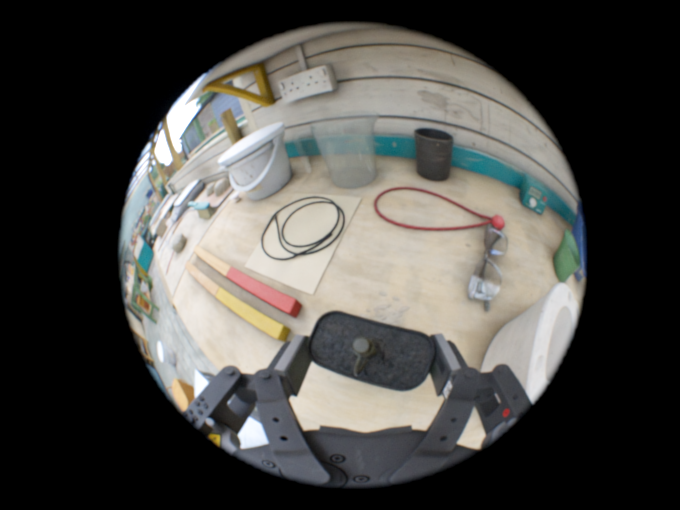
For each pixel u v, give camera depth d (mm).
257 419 186
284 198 401
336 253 289
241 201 451
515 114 147
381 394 169
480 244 251
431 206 311
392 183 362
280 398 51
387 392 169
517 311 176
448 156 294
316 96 340
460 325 195
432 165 317
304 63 227
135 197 1243
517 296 188
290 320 241
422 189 331
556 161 127
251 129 475
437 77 196
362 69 241
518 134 192
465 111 244
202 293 296
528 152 208
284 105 377
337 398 173
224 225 406
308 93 307
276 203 397
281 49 149
